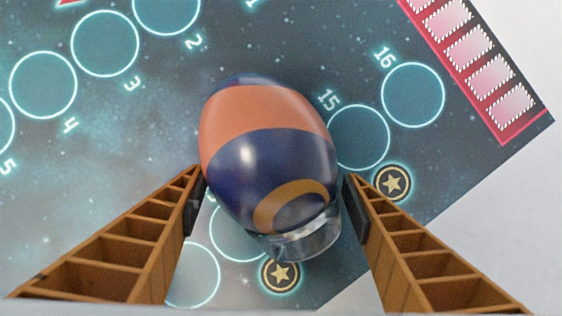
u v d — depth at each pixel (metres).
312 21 0.144
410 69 0.145
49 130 0.138
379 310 0.146
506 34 0.150
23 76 0.137
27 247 0.137
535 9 0.151
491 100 0.147
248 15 0.142
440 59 0.146
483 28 0.147
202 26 0.141
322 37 0.144
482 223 0.148
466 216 0.148
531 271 0.149
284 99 0.097
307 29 0.143
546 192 0.150
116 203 0.139
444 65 0.146
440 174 0.146
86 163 0.138
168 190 0.106
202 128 0.101
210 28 0.141
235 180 0.096
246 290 0.141
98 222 0.138
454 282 0.076
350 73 0.144
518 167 0.149
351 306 0.145
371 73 0.145
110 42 0.139
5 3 0.137
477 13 0.147
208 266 0.140
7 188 0.136
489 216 0.149
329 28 0.144
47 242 0.137
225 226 0.141
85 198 0.138
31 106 0.137
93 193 0.138
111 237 0.079
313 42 0.143
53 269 0.067
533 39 0.151
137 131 0.139
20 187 0.137
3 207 0.136
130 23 0.140
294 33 0.143
